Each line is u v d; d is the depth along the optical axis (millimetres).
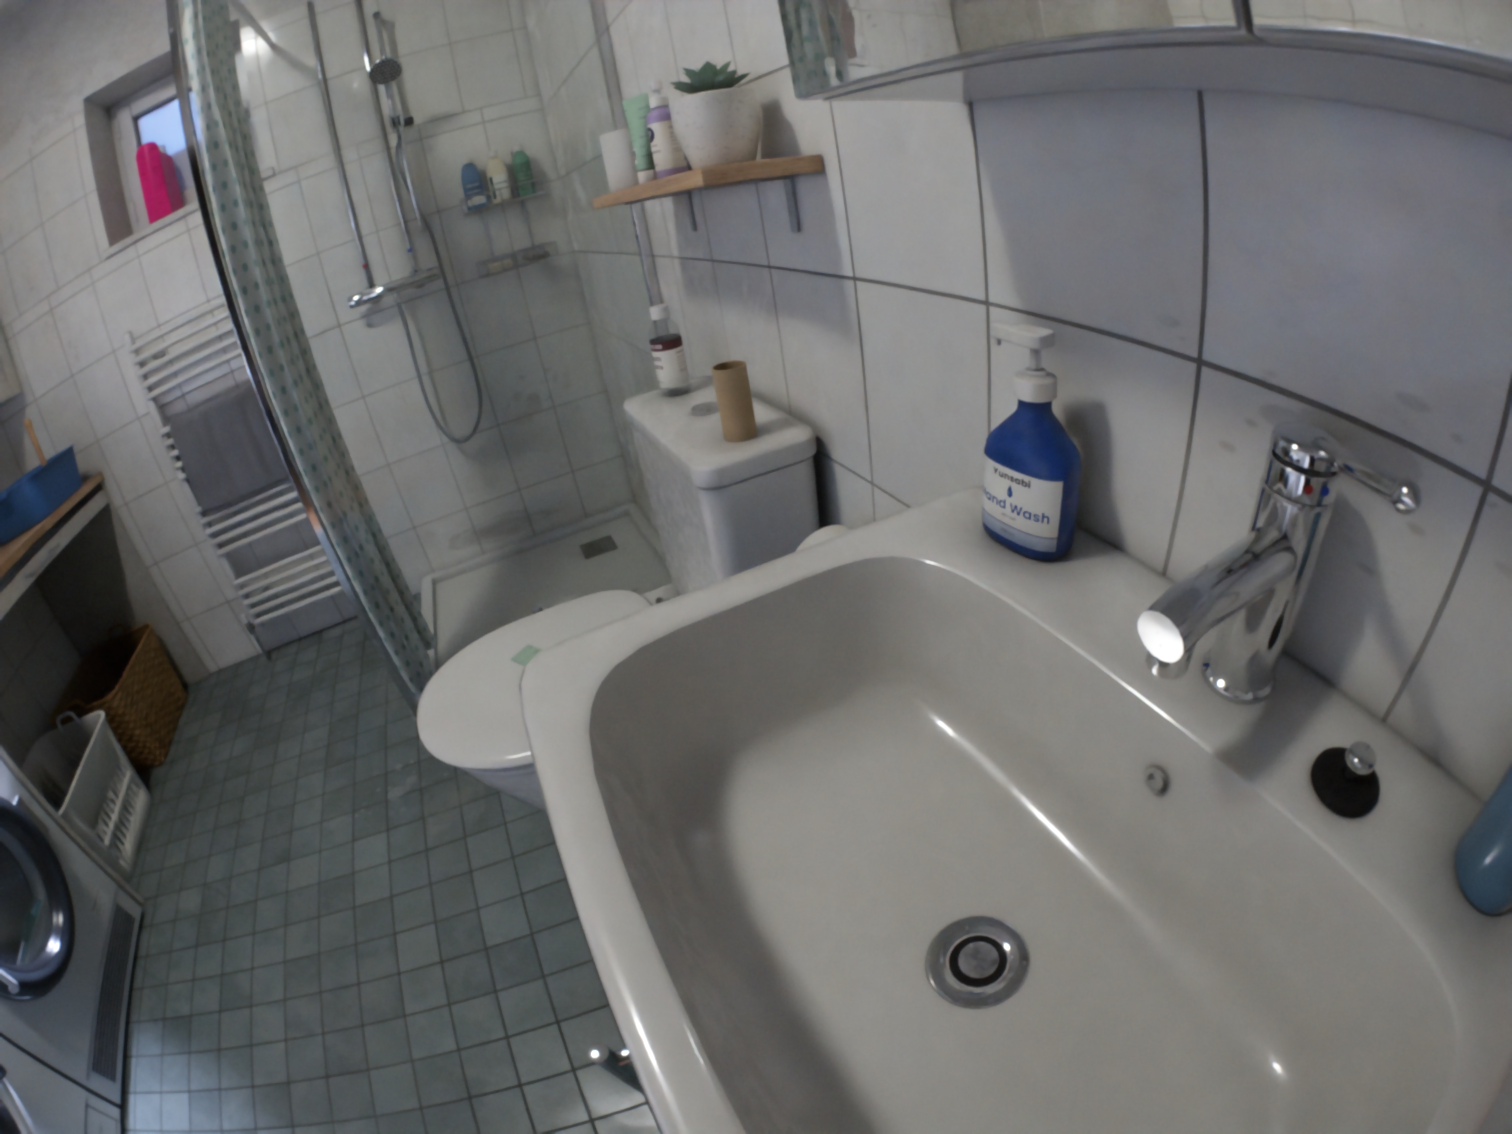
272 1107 700
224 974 950
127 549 1650
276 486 1773
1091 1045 264
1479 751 175
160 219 1301
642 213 1183
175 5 585
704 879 415
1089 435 437
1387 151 152
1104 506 447
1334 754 236
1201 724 293
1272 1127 161
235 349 1610
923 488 679
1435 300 162
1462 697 189
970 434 573
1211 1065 220
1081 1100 236
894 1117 258
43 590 1514
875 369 681
